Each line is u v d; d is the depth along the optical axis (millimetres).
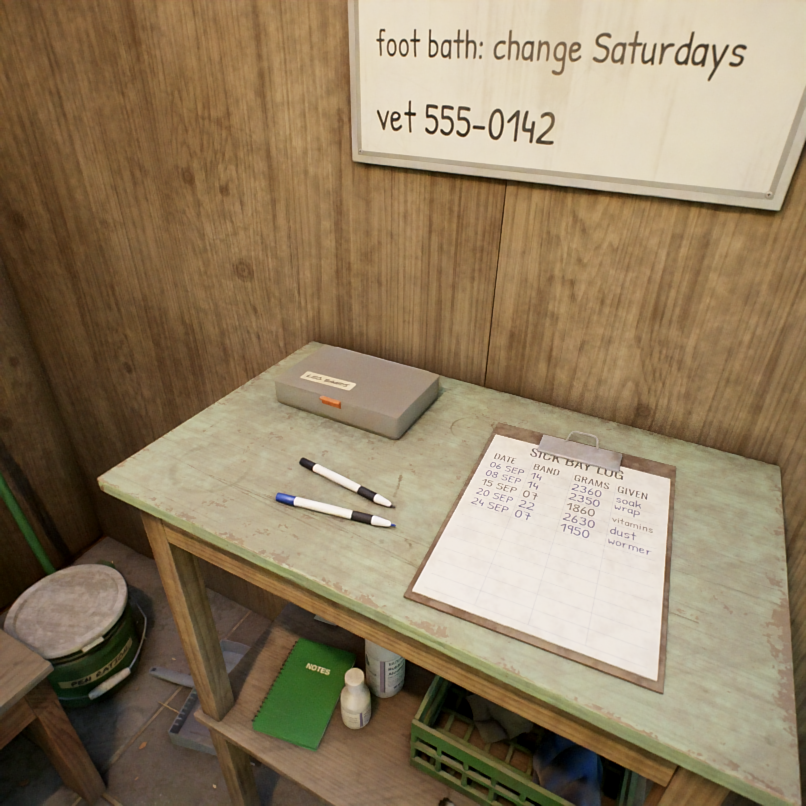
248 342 1065
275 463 690
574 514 618
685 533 603
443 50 656
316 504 616
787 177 563
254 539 583
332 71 742
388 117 724
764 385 674
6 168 1161
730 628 504
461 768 804
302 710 925
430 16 646
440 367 884
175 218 1002
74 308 1286
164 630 1535
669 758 424
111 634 1299
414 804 824
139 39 860
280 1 730
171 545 706
